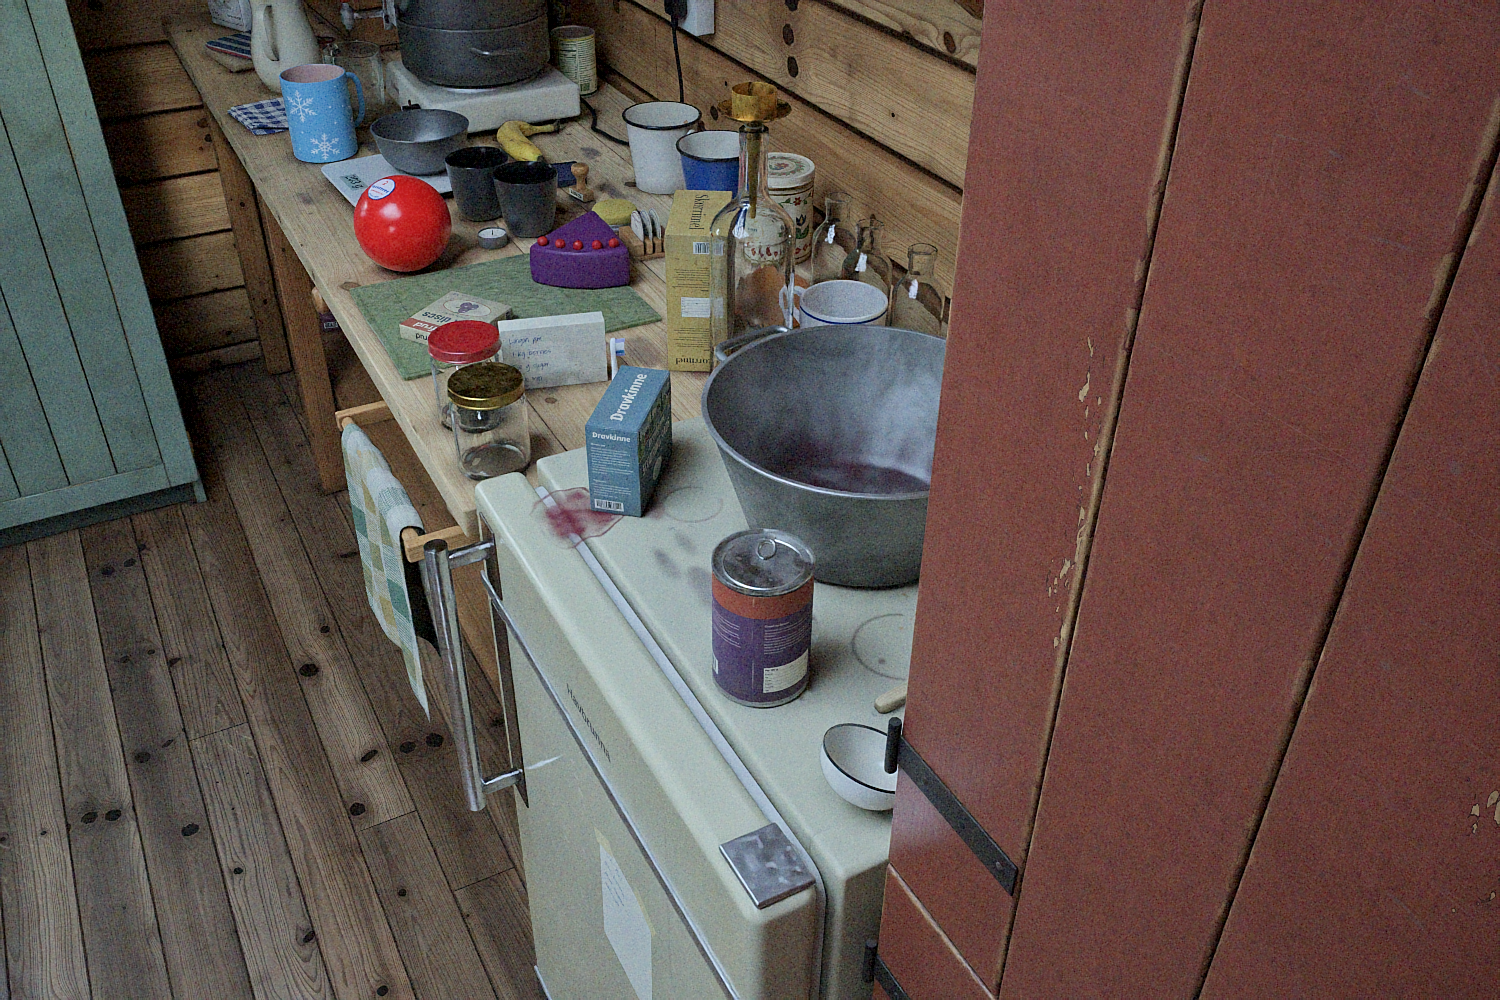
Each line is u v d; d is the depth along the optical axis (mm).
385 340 1507
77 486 2457
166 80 2701
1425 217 369
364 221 1595
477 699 2167
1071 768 602
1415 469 394
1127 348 494
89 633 2291
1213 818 522
